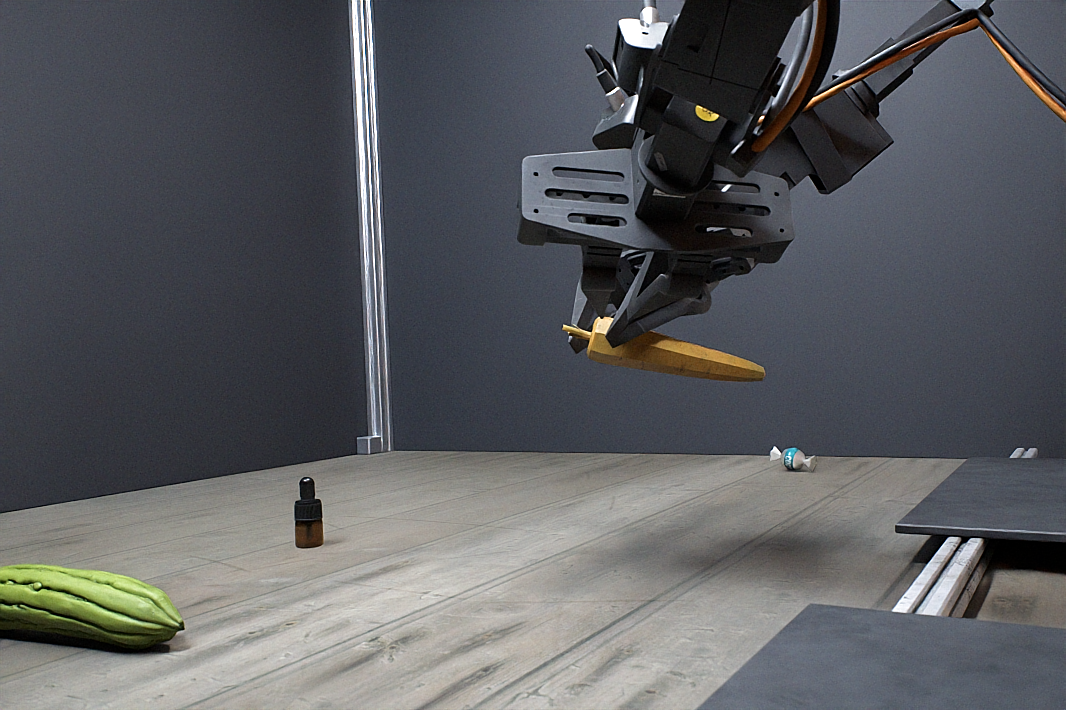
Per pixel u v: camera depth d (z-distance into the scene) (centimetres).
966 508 64.6
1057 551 62.5
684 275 54.2
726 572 60.2
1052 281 107.9
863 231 118.1
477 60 146.9
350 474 124.7
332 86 152.0
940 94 113.4
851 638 37.1
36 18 110.2
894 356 116.5
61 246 111.3
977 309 111.7
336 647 47.9
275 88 141.4
